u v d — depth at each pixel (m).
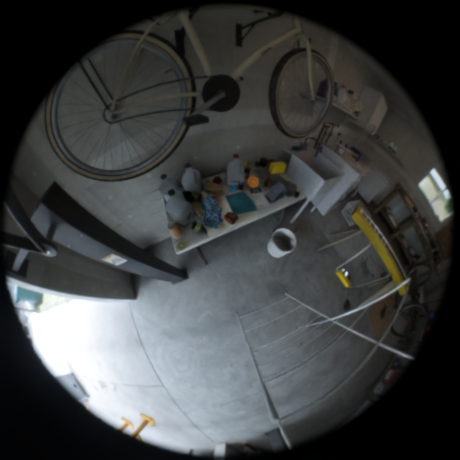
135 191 0.856
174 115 0.548
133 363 0.770
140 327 1.051
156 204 1.091
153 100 0.243
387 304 0.877
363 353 0.617
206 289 1.324
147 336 1.006
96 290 0.691
